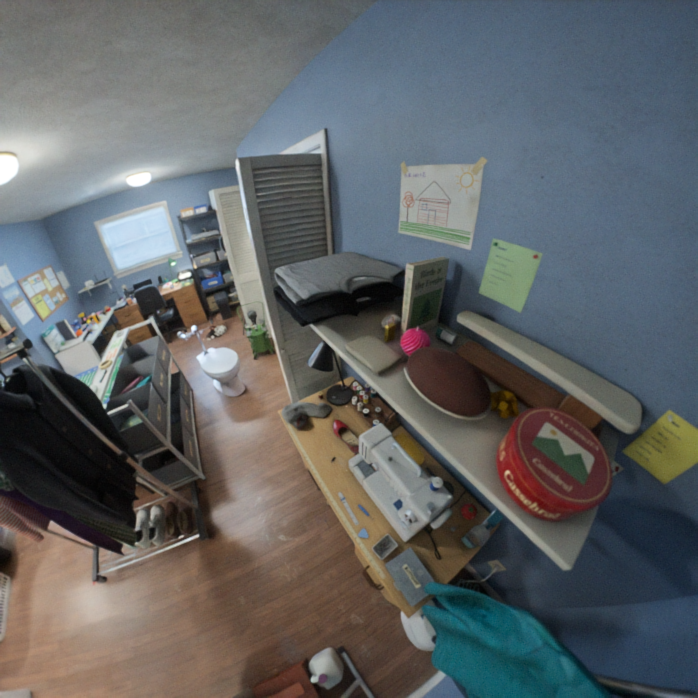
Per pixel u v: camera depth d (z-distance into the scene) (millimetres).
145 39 318
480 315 593
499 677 175
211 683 565
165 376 1742
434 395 418
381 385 519
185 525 1185
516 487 279
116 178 1741
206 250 3673
